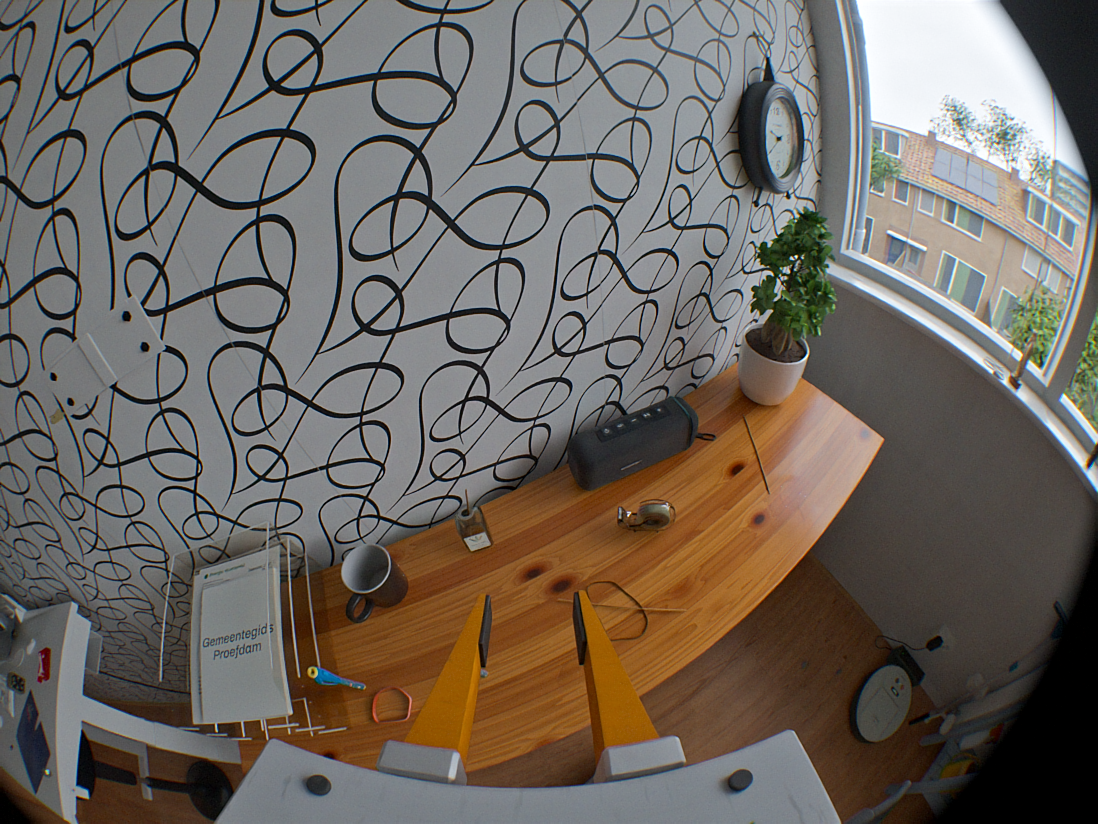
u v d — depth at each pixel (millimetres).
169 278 319
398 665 451
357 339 459
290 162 320
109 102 176
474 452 643
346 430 521
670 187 509
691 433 649
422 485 638
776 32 381
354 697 408
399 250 421
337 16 246
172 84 210
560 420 685
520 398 617
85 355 293
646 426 606
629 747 59
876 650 556
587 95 389
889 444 645
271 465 500
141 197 258
